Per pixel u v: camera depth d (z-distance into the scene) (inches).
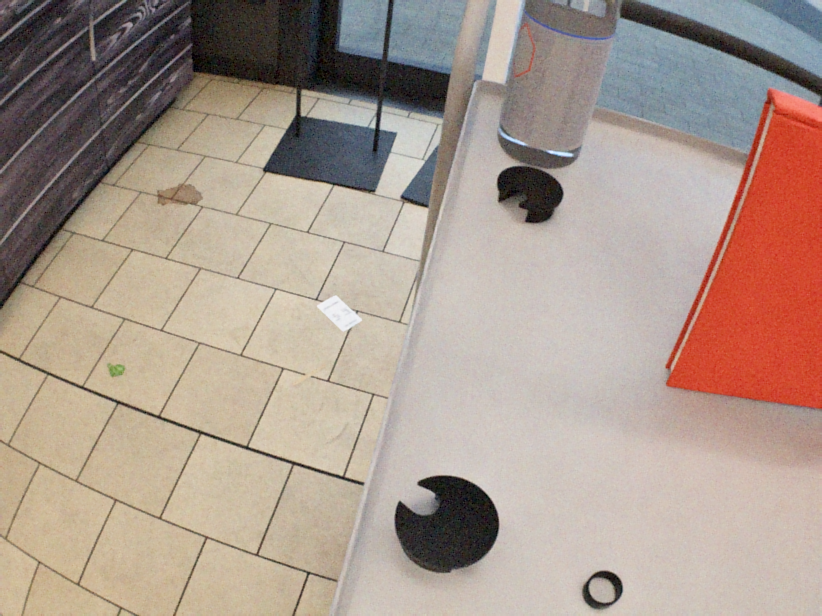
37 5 47.54
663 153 27.86
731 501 16.75
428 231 33.99
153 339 61.45
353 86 94.37
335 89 93.35
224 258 69.40
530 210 22.83
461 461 17.00
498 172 25.25
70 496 49.44
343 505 52.87
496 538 14.76
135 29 67.34
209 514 50.74
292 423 57.42
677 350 19.11
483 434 17.61
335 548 50.28
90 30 56.51
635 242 23.51
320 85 93.75
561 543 15.68
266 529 50.60
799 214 14.22
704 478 17.22
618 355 19.90
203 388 58.61
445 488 15.51
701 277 22.73
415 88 93.94
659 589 14.91
